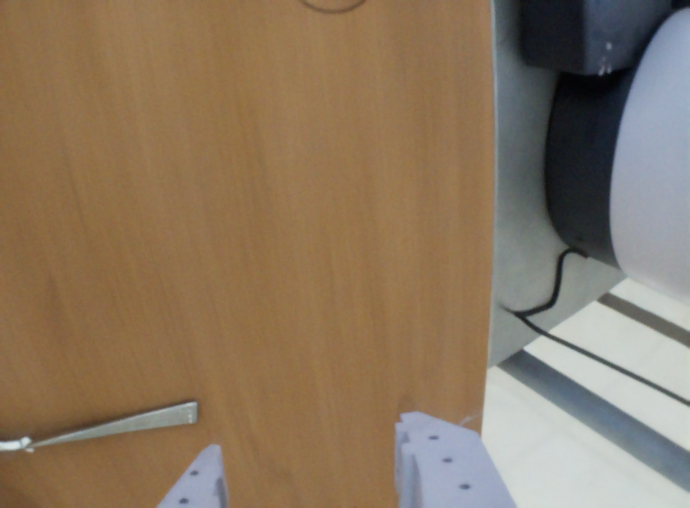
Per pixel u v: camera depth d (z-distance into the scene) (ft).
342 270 0.934
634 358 2.521
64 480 0.779
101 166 0.661
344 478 1.147
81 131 0.631
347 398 1.056
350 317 0.983
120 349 0.763
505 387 2.486
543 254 1.993
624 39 1.413
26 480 0.740
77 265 0.687
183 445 0.884
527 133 1.710
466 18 0.885
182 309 0.797
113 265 0.716
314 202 0.856
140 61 0.640
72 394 0.742
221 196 0.769
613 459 1.982
